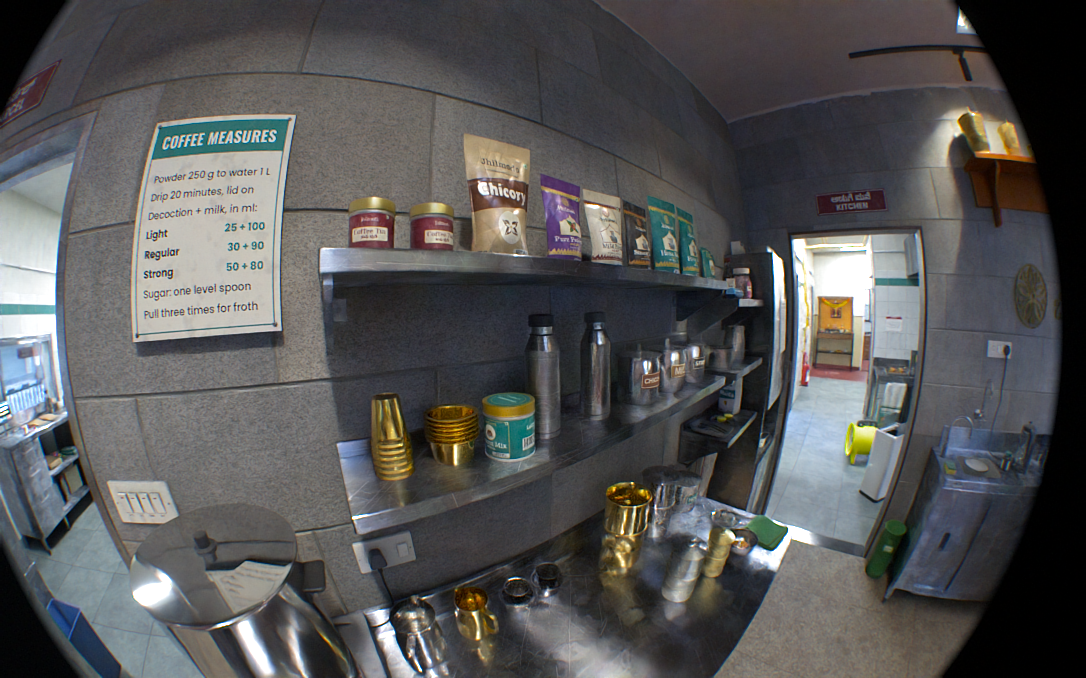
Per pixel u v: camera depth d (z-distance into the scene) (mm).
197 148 322
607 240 701
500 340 705
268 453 445
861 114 840
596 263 557
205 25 254
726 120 1665
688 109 1281
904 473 777
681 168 1181
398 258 367
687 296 1080
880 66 502
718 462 1489
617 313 928
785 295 1435
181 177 314
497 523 724
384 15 483
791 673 480
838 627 551
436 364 625
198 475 361
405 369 591
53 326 920
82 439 200
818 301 5756
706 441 1111
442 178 610
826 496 1634
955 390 534
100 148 187
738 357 1230
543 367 597
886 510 824
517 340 730
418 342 603
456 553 661
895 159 741
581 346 711
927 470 606
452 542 655
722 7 733
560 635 545
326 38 427
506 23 664
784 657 591
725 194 1510
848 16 378
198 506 352
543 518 810
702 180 1313
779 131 1371
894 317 2082
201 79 297
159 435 320
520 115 706
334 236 503
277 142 408
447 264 403
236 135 361
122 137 218
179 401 350
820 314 5765
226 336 405
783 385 1531
